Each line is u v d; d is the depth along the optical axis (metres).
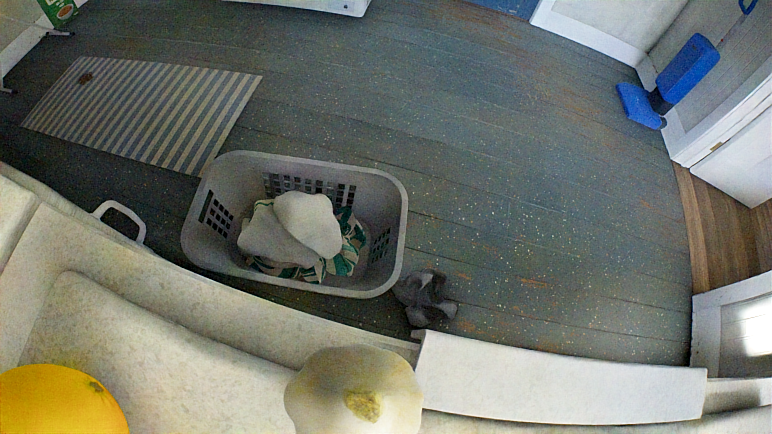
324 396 0.086
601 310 0.901
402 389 0.089
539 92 1.452
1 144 1.394
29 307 0.146
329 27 1.712
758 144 0.738
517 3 1.730
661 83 1.199
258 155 0.963
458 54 1.591
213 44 1.669
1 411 0.055
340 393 0.083
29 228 0.173
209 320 0.148
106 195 1.212
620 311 0.886
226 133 1.336
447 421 0.102
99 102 1.479
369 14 1.782
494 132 1.321
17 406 0.059
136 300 0.152
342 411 0.080
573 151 1.265
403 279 1.022
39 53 1.818
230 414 0.106
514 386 0.102
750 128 0.729
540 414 0.094
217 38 1.697
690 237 0.987
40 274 0.157
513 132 1.320
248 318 0.148
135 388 0.110
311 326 0.146
